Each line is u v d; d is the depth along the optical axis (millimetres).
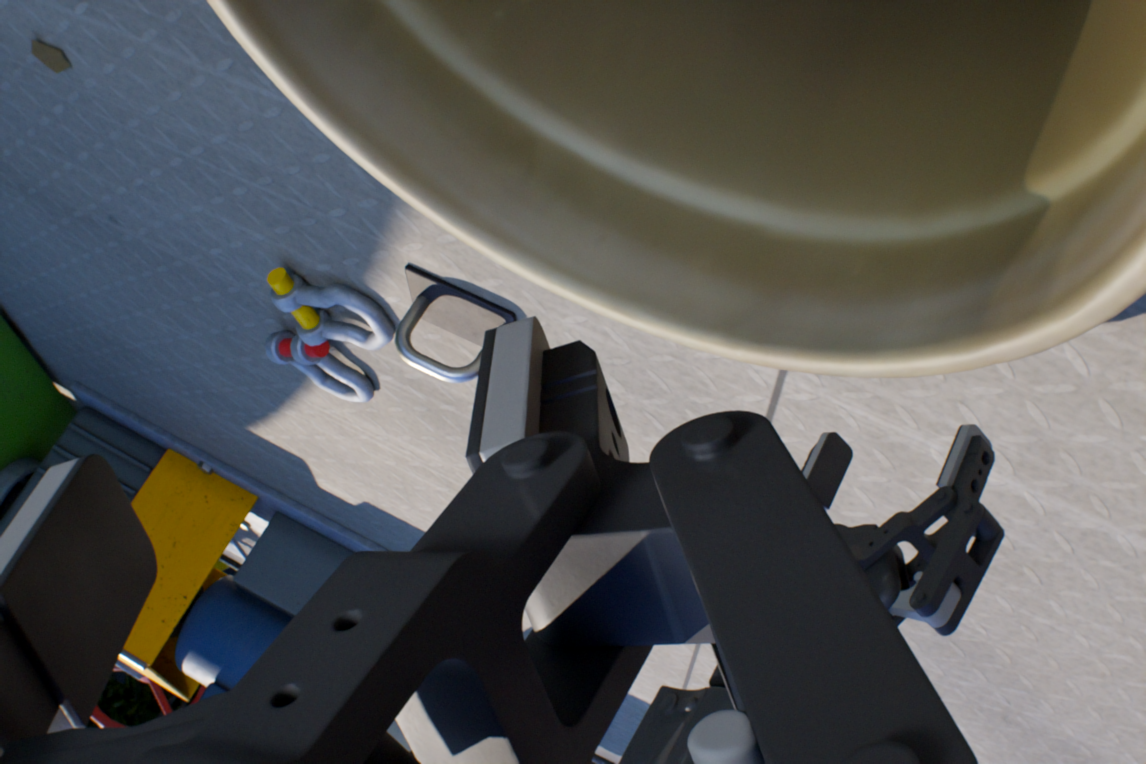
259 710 92
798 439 830
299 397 1285
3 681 138
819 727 79
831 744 78
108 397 1740
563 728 115
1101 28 276
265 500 1714
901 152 326
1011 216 290
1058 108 284
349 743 90
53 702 147
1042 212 279
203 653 1646
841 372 312
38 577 149
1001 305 274
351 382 1113
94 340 1517
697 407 863
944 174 312
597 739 120
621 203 355
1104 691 927
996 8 322
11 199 1224
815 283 327
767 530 101
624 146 357
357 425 1267
